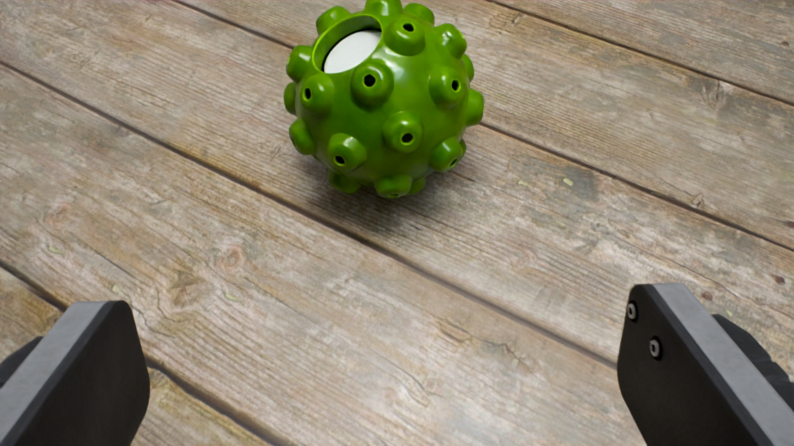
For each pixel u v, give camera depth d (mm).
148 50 310
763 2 318
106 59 307
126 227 253
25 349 85
